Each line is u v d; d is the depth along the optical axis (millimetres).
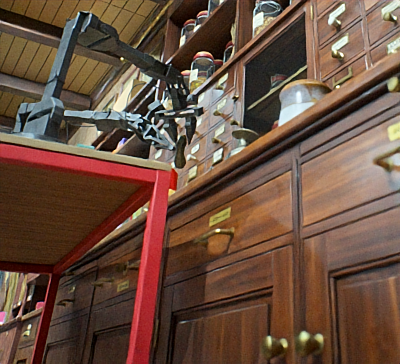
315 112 802
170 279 1106
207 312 953
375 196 671
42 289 3769
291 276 764
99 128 1705
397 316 587
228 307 899
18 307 4180
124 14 3854
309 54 1490
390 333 588
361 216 681
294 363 700
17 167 952
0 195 1087
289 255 784
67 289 1756
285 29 1669
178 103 1545
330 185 755
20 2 3705
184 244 1102
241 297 863
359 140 733
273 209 860
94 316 1439
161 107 1686
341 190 731
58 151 893
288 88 952
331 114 785
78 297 1621
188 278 1040
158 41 3682
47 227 1314
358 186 704
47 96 1157
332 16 1450
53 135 1091
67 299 1642
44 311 1646
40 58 4343
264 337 721
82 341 1457
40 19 3881
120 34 4072
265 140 903
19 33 3823
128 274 1322
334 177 753
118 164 942
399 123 675
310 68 1461
